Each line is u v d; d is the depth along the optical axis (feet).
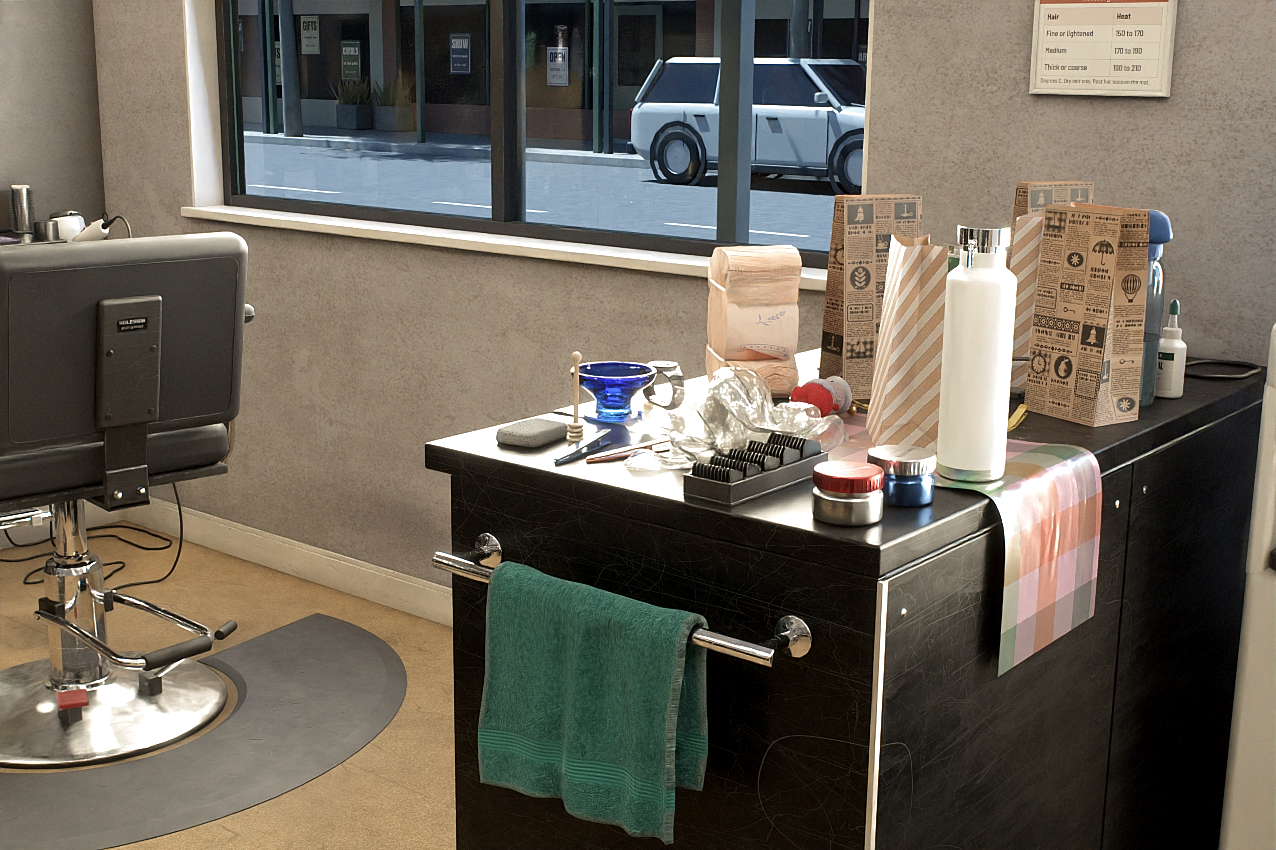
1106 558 6.277
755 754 5.307
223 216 12.950
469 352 11.499
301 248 12.513
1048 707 6.042
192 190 13.294
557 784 5.564
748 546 5.185
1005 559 5.420
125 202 13.945
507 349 11.249
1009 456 5.947
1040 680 5.942
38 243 12.464
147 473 9.488
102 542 14.053
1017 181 8.576
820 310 9.518
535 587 5.471
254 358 13.136
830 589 4.999
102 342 8.981
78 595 10.133
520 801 6.091
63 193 13.817
